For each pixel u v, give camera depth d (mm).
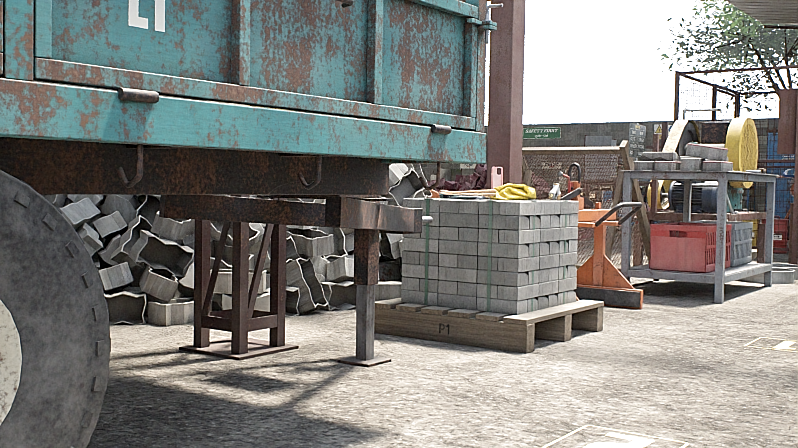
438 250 4084
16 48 1452
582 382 3199
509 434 2512
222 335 4033
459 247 4018
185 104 1737
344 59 2175
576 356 3689
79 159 1956
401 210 3405
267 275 4717
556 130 27347
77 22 1573
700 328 4496
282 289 3718
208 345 3687
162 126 1694
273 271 3709
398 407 2792
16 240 1520
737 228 6132
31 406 1564
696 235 5635
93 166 1985
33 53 1484
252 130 1887
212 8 1825
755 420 2715
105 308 1676
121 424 2540
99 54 1612
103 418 2600
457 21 2584
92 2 1596
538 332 4100
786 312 5149
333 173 2659
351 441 2415
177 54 1756
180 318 4307
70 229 1609
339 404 2816
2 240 1502
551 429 2571
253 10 1919
